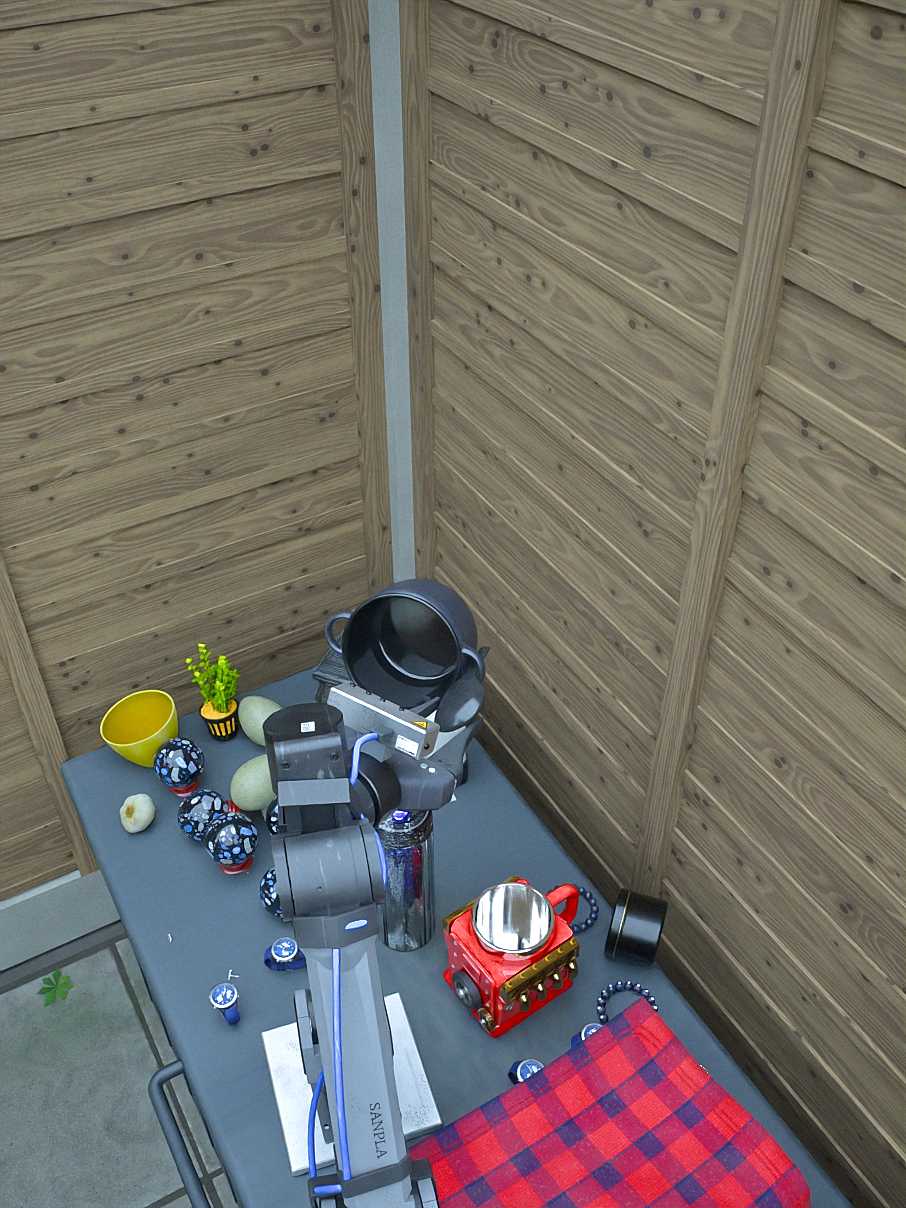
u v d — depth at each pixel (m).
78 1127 1.696
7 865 1.787
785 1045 1.323
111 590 1.584
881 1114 1.196
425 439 1.613
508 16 1.122
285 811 0.794
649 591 1.249
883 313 0.838
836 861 1.111
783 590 1.054
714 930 1.384
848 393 0.901
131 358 1.402
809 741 1.087
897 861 1.035
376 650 1.139
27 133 1.191
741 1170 1.010
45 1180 1.636
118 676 1.680
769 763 1.163
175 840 1.414
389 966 1.278
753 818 1.225
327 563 1.766
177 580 1.637
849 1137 1.266
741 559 1.095
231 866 1.364
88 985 1.879
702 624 1.156
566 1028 1.220
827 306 0.890
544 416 1.323
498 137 1.220
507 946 1.279
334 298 1.500
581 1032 1.184
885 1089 1.174
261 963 1.281
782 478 1.001
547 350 1.278
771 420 0.989
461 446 1.552
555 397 1.297
